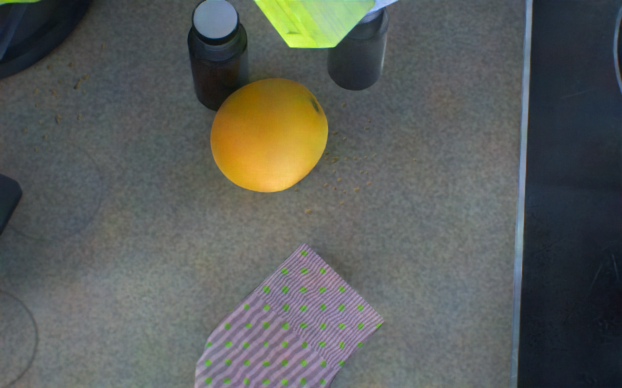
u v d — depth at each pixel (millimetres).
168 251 997
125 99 1028
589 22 1043
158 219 1004
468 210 1008
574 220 1002
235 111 961
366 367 977
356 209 1007
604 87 1029
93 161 1015
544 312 983
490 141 1022
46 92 1029
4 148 1017
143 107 1027
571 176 1011
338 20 678
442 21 1047
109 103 1027
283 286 986
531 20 1044
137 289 990
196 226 1003
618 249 996
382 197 1010
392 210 1007
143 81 1032
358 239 1001
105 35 1041
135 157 1016
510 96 1032
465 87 1033
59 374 973
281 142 953
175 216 1004
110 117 1024
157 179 1012
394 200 1009
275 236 1001
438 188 1012
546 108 1024
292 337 977
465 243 1001
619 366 974
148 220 1003
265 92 962
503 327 985
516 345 978
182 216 1005
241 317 980
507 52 1041
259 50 1040
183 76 1033
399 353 979
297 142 957
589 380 971
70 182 1010
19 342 979
